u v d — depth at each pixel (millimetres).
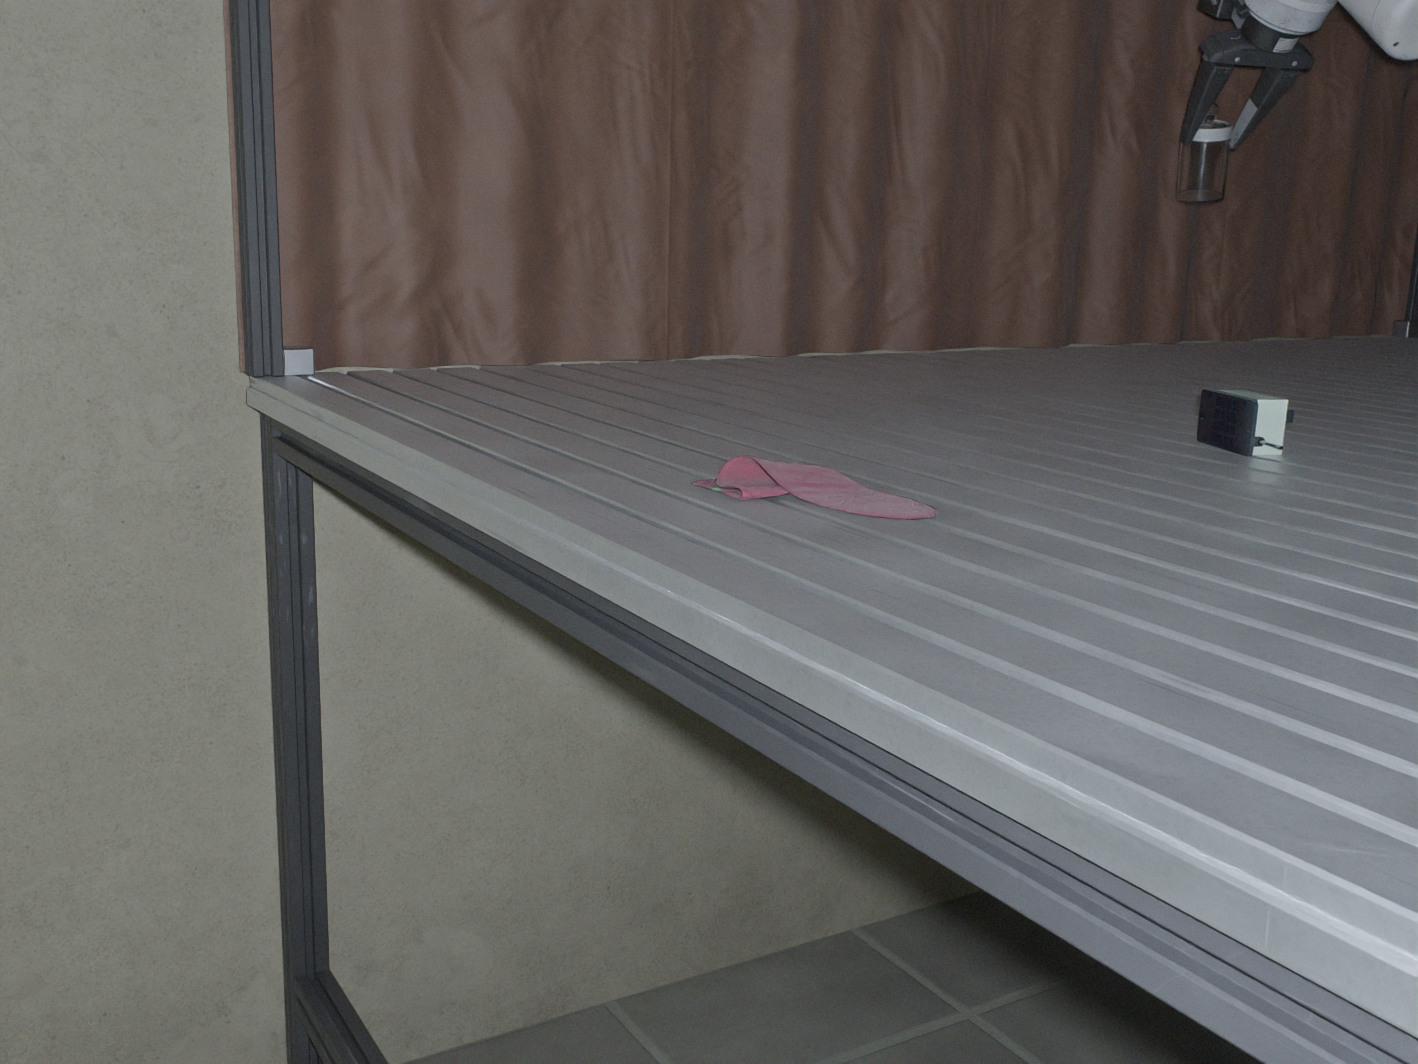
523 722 1672
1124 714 491
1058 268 1881
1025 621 599
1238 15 1587
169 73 1326
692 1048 1728
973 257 1834
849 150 1690
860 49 1666
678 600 658
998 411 1251
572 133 1502
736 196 1633
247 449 1436
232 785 1501
